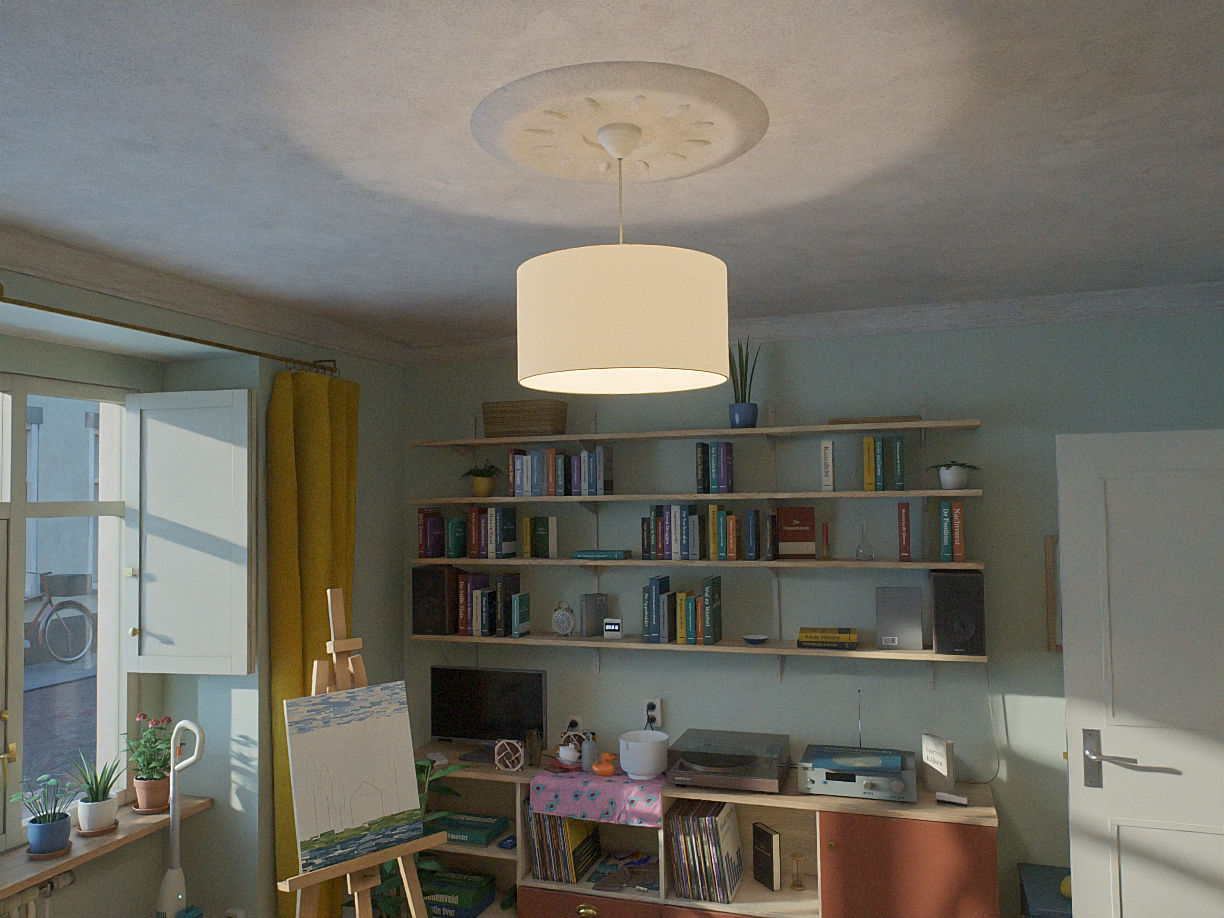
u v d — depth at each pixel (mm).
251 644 3262
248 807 3394
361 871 2748
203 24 1409
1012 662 3518
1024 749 3494
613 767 3665
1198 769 2719
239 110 1720
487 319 3746
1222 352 3331
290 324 3567
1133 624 2787
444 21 1411
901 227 2539
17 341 3005
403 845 2794
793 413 3817
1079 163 2064
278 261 2799
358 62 1539
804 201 2302
